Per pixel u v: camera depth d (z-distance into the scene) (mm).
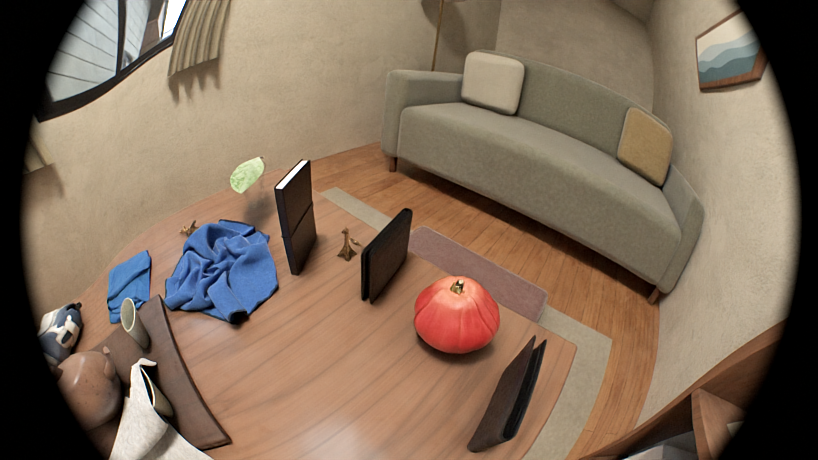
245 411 176
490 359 282
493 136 1040
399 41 1634
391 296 353
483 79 1413
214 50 696
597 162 995
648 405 290
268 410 189
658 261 693
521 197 1050
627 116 977
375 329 307
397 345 291
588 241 915
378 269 314
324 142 1586
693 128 572
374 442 186
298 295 331
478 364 276
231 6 639
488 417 189
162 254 321
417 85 1260
